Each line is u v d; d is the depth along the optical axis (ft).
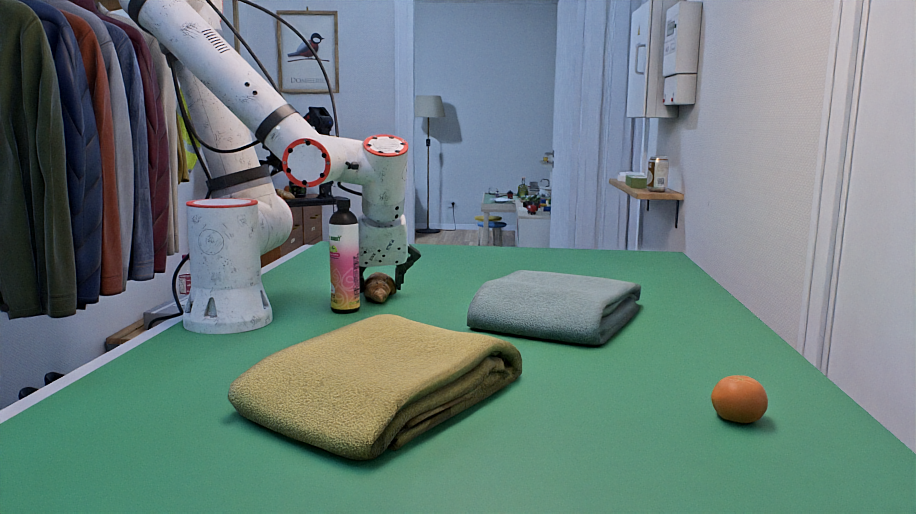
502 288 4.037
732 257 5.859
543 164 23.883
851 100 3.928
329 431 2.467
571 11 13.654
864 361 3.744
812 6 4.455
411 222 13.302
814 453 2.552
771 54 5.114
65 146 4.880
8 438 2.580
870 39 3.758
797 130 4.637
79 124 4.864
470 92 25.919
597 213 13.100
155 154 5.977
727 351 3.682
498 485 2.296
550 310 3.815
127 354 3.504
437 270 5.562
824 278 4.125
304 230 12.057
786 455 2.533
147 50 5.918
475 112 26.046
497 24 25.421
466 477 2.345
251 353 3.546
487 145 26.252
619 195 12.810
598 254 6.331
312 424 2.517
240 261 3.880
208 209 3.775
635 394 3.082
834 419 2.849
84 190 5.055
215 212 3.779
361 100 12.919
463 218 26.814
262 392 2.709
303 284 5.031
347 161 4.065
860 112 3.845
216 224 3.791
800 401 3.030
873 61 3.722
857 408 2.964
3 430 2.644
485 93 25.899
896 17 3.515
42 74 4.504
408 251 4.581
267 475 2.339
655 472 2.396
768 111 5.146
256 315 3.950
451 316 4.265
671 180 7.986
